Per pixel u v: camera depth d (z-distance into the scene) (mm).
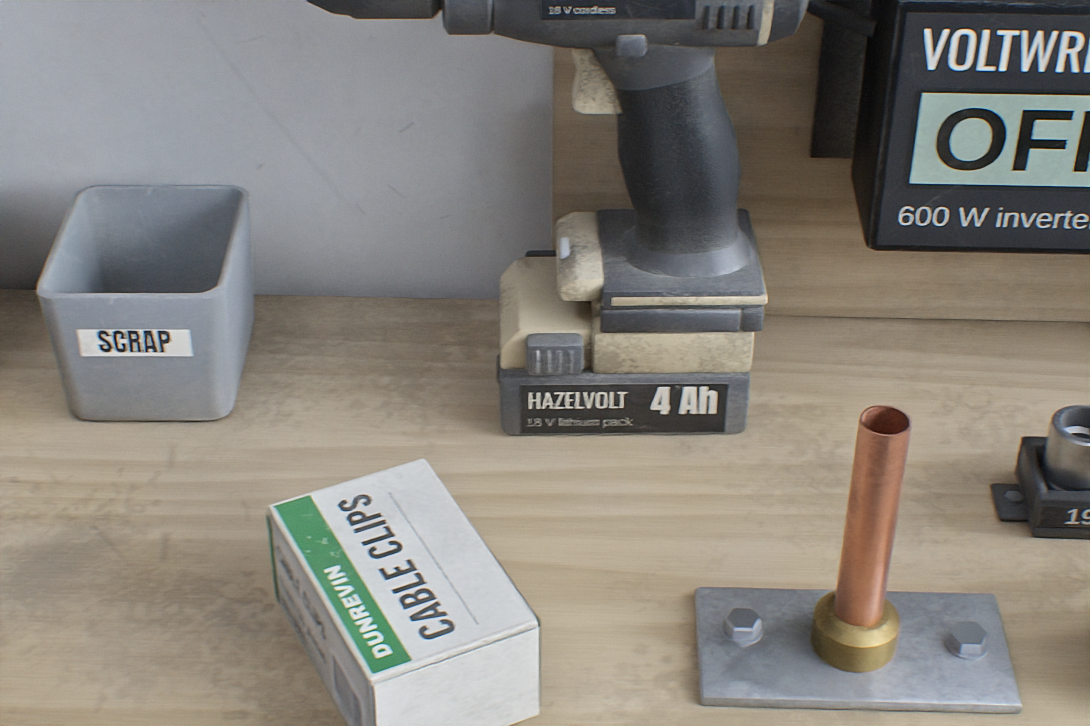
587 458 825
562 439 836
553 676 712
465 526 709
